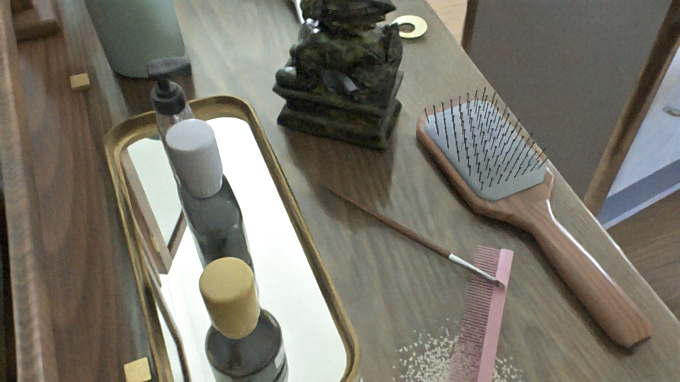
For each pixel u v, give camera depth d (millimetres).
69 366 452
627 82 1002
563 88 1125
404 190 540
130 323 470
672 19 886
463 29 1289
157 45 599
